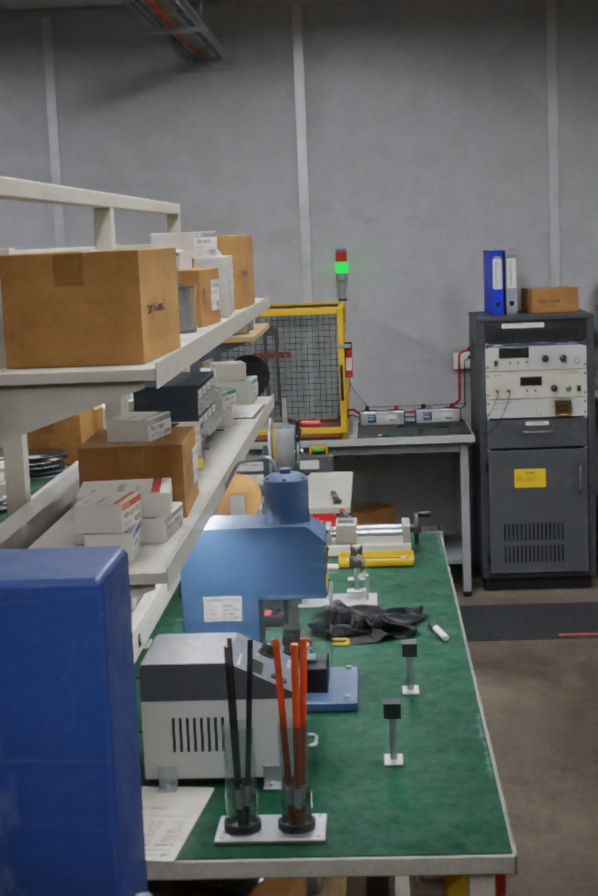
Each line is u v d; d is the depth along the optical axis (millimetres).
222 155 7730
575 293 7356
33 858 359
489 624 6714
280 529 2885
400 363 7845
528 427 7189
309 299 7815
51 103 7730
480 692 5749
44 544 2407
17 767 355
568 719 5392
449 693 2969
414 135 7668
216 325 3131
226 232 7787
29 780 356
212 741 2511
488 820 2323
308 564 2892
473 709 2864
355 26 7601
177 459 2573
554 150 7642
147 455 2574
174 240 3455
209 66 7662
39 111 7741
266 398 4469
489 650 6317
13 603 349
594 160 7643
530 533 7260
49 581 350
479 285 7765
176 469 2576
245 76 7665
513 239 7721
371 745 2686
